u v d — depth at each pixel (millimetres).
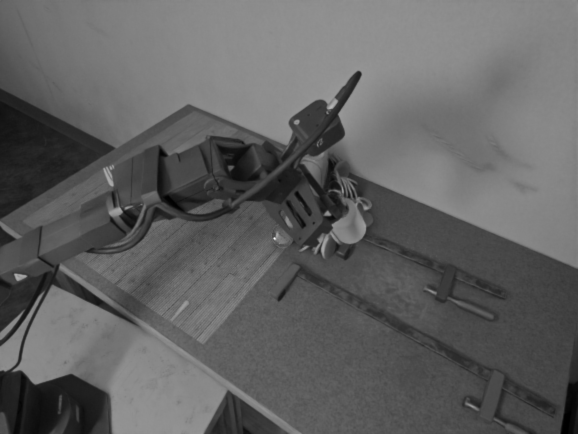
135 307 862
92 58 1584
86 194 1086
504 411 749
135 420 751
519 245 1029
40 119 2165
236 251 975
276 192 471
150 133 1287
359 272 950
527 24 760
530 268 980
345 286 921
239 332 833
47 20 1599
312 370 785
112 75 1579
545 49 768
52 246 409
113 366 817
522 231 1016
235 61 1198
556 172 888
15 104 2226
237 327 841
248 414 1106
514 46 792
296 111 1184
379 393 761
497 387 760
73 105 1888
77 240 408
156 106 1542
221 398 783
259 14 1060
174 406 770
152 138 1268
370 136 1095
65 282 1184
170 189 395
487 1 773
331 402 746
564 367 812
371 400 751
